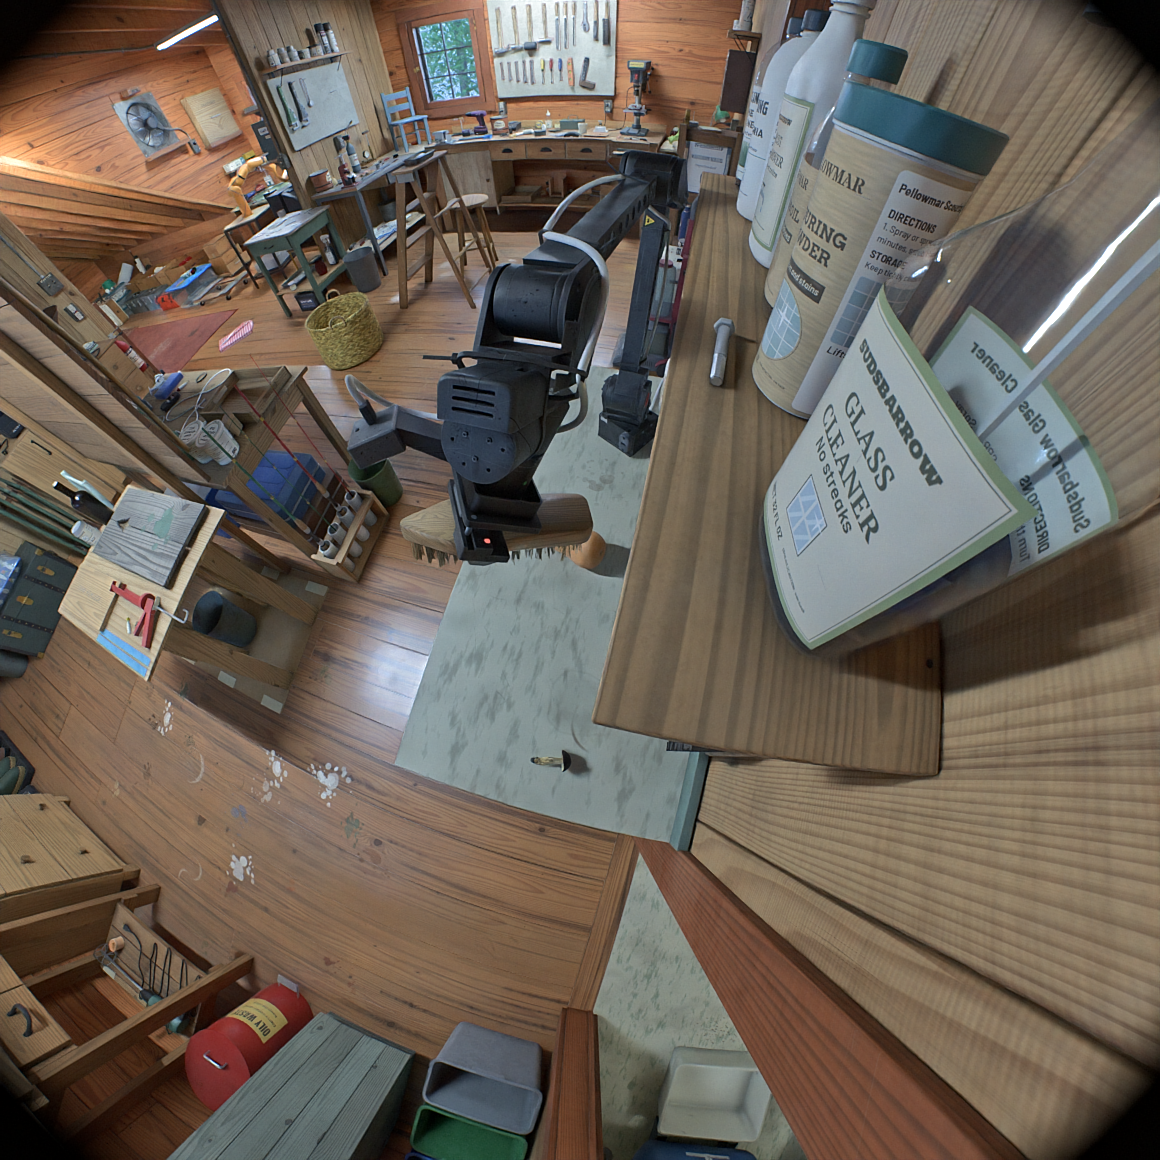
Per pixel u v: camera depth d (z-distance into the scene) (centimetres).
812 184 17.8
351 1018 99.7
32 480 140.7
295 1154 45.2
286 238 206.5
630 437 81.8
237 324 289.0
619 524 80.9
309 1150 47.3
